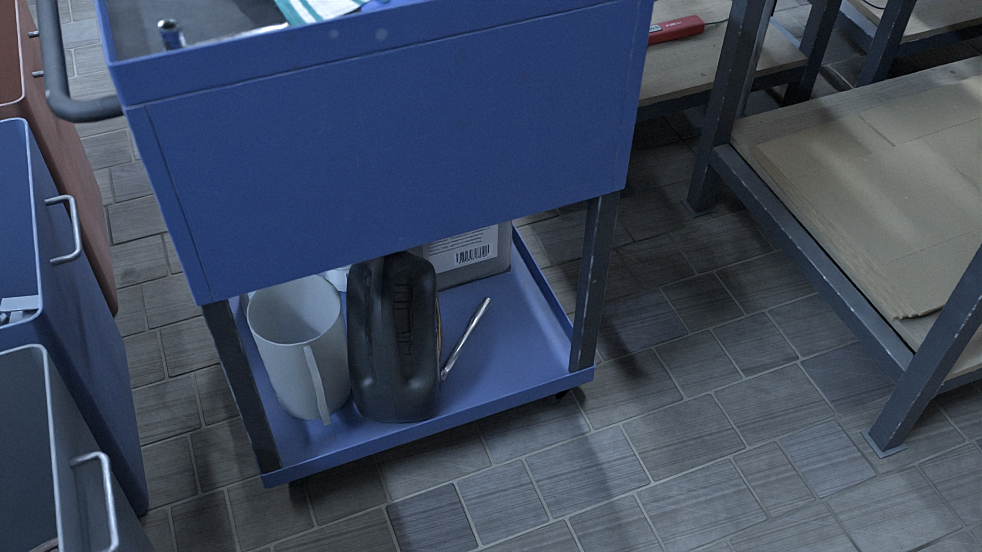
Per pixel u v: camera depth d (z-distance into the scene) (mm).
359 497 1435
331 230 983
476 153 983
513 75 924
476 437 1510
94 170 1953
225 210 909
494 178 1021
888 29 1895
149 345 1635
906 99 1754
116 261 1773
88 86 2150
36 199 1182
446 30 855
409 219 1017
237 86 813
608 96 996
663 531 1400
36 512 1209
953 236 1505
